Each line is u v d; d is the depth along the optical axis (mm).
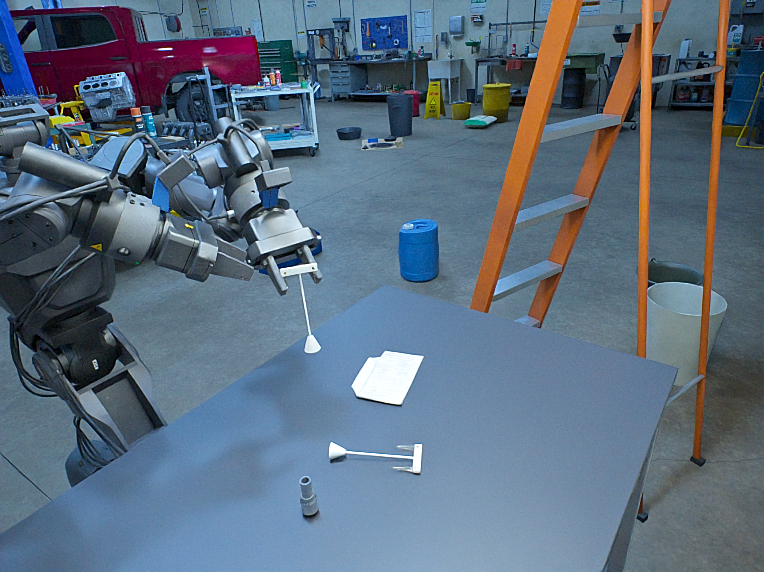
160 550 693
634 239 3657
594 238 3715
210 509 750
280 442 867
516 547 668
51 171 569
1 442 2103
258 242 774
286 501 755
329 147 7285
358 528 707
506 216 1655
